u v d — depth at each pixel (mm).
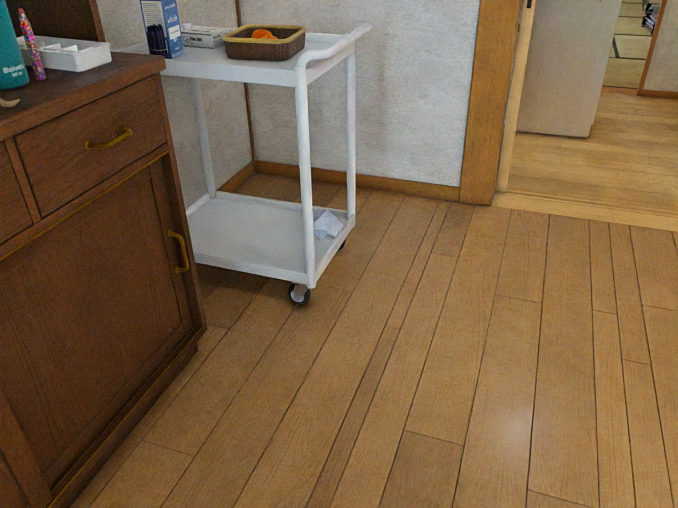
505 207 2437
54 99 983
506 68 2131
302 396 1538
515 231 2264
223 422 1466
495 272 2024
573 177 2680
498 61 2128
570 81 2960
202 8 2143
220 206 2202
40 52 1136
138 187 1307
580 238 2212
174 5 1604
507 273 2017
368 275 2019
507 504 1258
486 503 1261
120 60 1207
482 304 1868
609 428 1431
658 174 2698
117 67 1158
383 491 1291
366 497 1278
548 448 1383
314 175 2668
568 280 1976
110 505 1271
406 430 1436
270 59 1590
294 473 1334
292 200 2522
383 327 1777
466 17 2098
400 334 1747
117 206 1250
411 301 1893
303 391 1553
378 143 2481
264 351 1691
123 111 1169
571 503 1258
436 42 2179
